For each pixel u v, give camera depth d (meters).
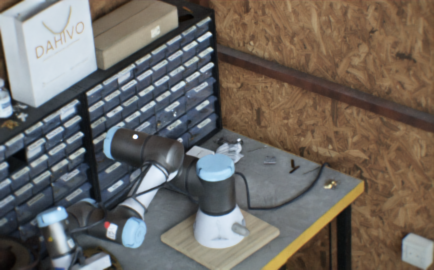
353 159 3.321
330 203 3.084
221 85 3.525
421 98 3.067
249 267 2.889
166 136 3.277
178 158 2.671
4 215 2.886
